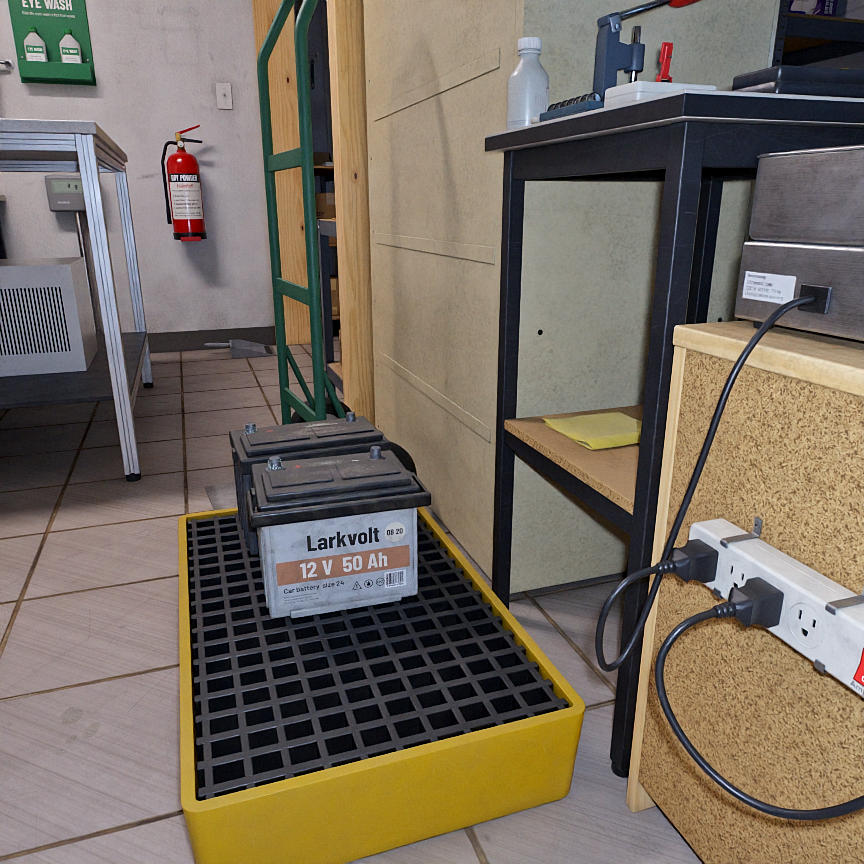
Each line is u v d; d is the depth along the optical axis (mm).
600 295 1175
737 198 1206
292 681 882
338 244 2003
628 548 1359
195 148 3318
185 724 802
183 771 735
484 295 1236
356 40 1794
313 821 740
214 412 2504
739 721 652
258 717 837
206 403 2618
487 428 1280
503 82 1083
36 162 2501
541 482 1248
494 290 1194
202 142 3320
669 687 750
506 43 1060
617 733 887
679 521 611
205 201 3398
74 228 3253
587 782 890
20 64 2942
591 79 1061
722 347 617
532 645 942
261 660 944
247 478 1149
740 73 1139
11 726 993
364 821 764
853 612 493
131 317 3443
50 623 1238
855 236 540
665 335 718
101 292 1717
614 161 774
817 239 572
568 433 1031
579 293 1161
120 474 1927
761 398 586
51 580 1381
